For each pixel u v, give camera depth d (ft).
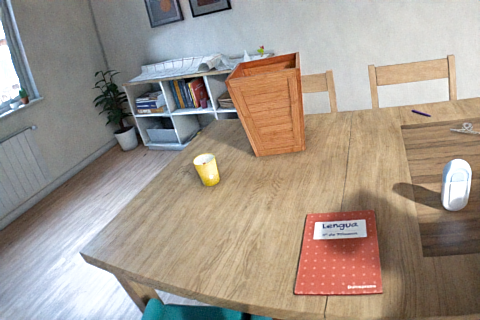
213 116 10.098
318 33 8.210
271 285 1.725
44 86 8.387
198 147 4.009
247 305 1.623
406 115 3.568
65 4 9.404
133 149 10.224
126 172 8.602
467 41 6.981
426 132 3.065
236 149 3.746
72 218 6.511
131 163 9.155
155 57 10.201
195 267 1.979
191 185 3.118
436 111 3.451
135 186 7.719
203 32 9.301
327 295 1.560
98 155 10.065
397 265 1.636
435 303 1.292
